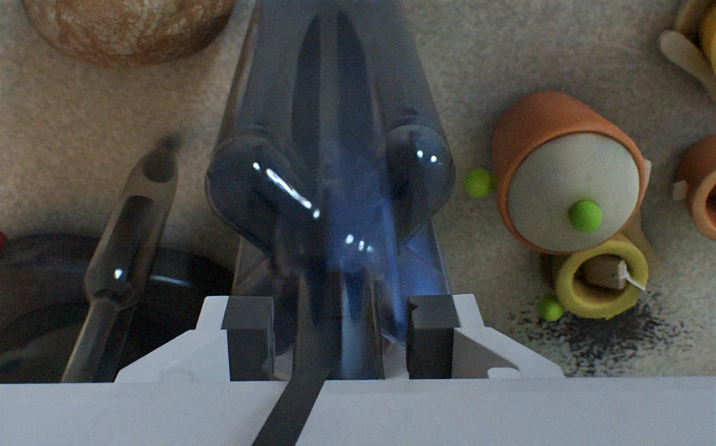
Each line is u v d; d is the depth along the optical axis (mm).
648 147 472
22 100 442
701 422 123
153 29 368
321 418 123
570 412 125
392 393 129
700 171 445
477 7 427
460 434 120
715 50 405
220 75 440
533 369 150
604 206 392
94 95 442
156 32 369
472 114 457
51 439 118
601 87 452
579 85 451
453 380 134
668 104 459
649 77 451
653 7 431
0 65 432
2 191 469
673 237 504
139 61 385
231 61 436
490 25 432
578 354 547
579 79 450
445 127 460
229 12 396
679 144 472
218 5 383
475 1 426
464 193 482
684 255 511
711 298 528
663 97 457
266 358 169
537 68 445
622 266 469
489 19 431
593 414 125
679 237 504
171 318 467
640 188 407
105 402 126
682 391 131
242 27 427
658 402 128
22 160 460
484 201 485
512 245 502
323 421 123
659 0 430
